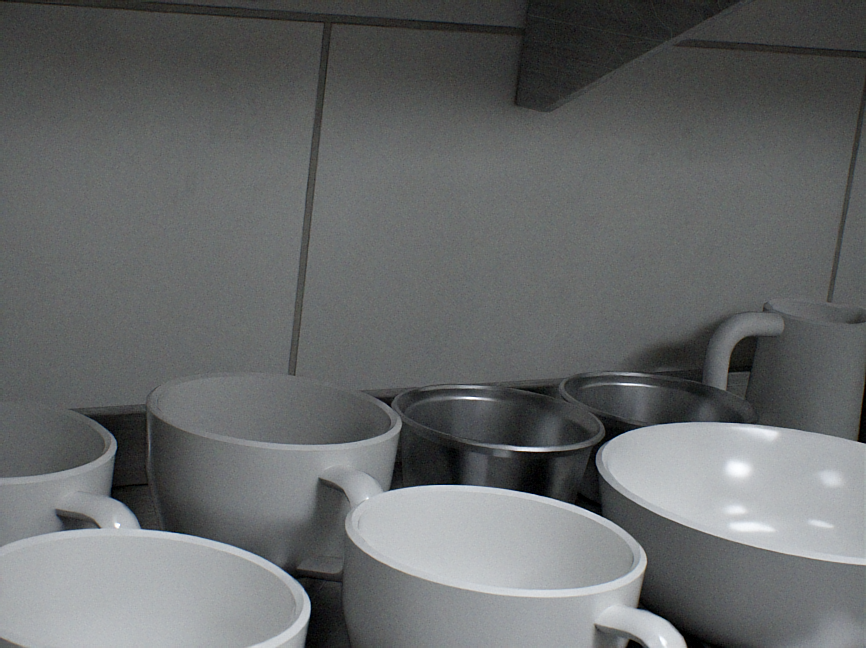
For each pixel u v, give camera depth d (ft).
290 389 2.176
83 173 2.217
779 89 2.806
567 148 2.611
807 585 1.822
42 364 2.252
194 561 1.626
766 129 2.812
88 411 2.271
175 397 2.102
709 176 2.773
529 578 1.858
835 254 2.966
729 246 2.833
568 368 2.718
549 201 2.618
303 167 2.382
